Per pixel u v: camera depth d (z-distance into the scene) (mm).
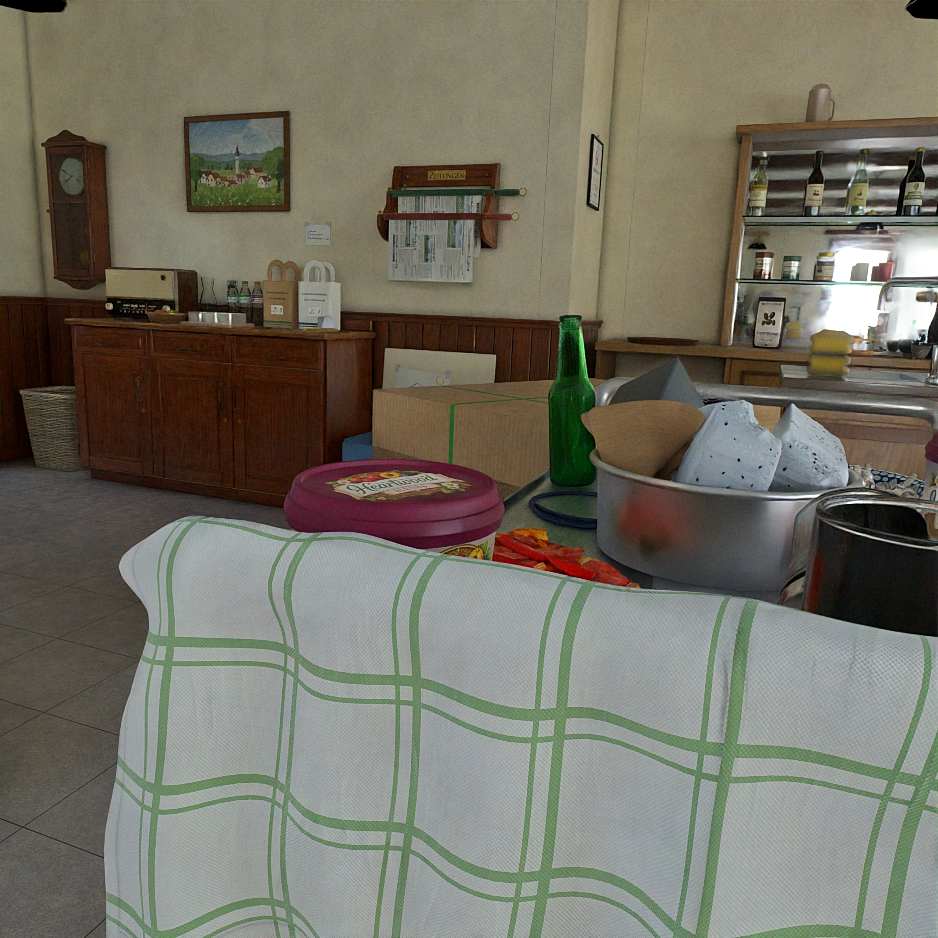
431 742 270
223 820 313
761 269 3768
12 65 4496
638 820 248
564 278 3647
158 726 303
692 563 574
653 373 957
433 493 385
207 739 305
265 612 289
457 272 3631
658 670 231
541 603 248
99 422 4204
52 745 1815
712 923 230
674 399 878
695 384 1046
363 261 4014
